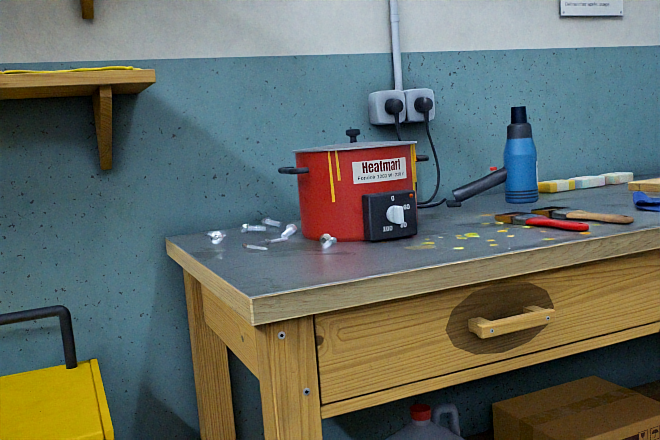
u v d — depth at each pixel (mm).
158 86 1456
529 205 1539
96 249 1435
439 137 1754
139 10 1427
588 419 1510
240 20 1516
